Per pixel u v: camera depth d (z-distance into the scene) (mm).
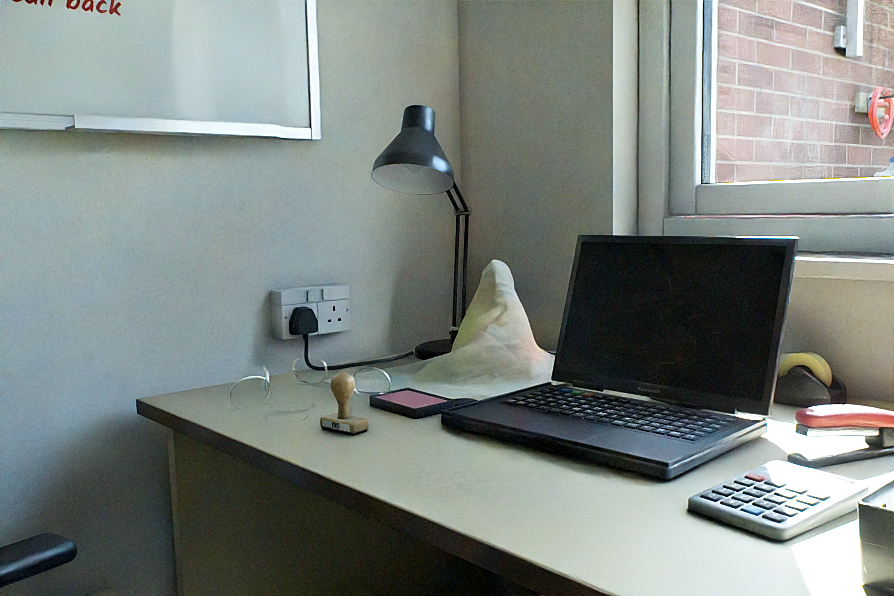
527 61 1600
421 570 1663
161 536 1382
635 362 1143
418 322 1722
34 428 1237
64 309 1253
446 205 1750
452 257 1772
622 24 1462
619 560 668
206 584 1350
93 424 1294
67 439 1270
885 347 1158
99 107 1253
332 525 1509
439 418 1124
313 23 1483
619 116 1475
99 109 1253
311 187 1526
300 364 1538
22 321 1215
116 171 1290
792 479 796
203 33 1354
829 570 642
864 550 609
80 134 1250
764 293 1037
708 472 877
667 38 1458
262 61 1428
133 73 1283
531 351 1317
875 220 1218
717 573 641
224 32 1378
